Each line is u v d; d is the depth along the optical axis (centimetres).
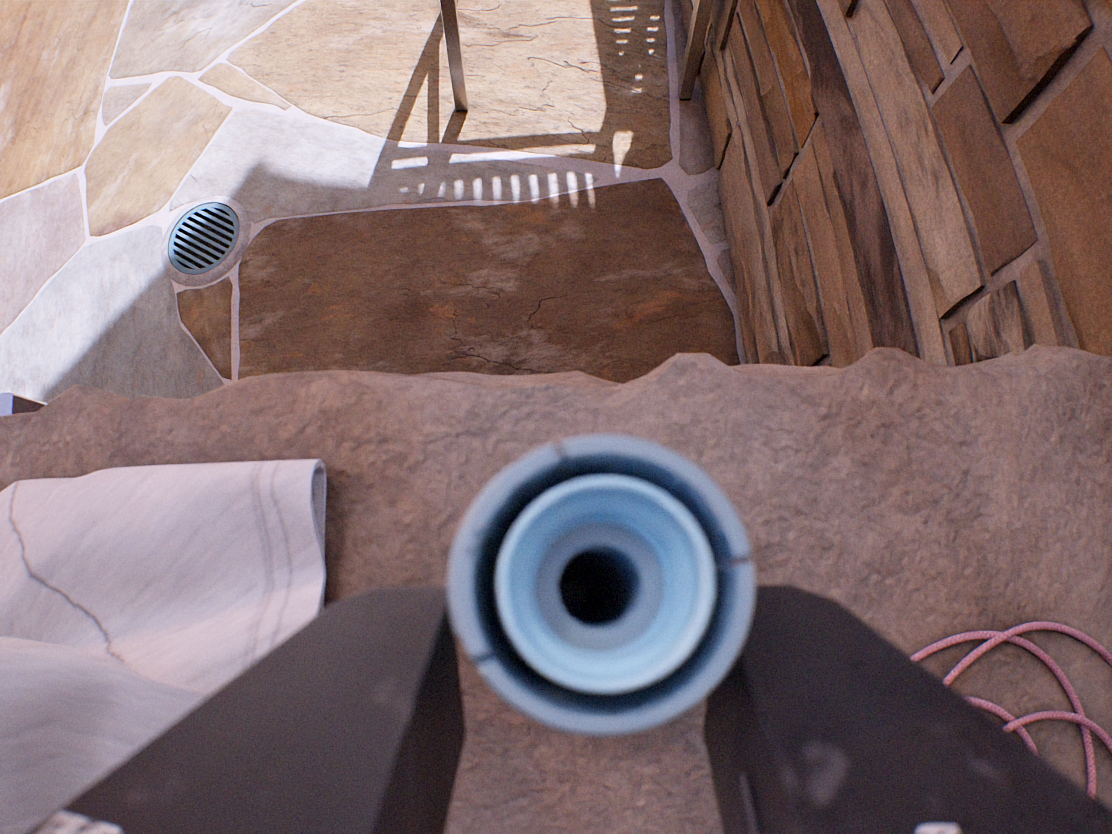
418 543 21.3
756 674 7.4
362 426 22.2
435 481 21.8
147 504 19.8
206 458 21.9
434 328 124.0
